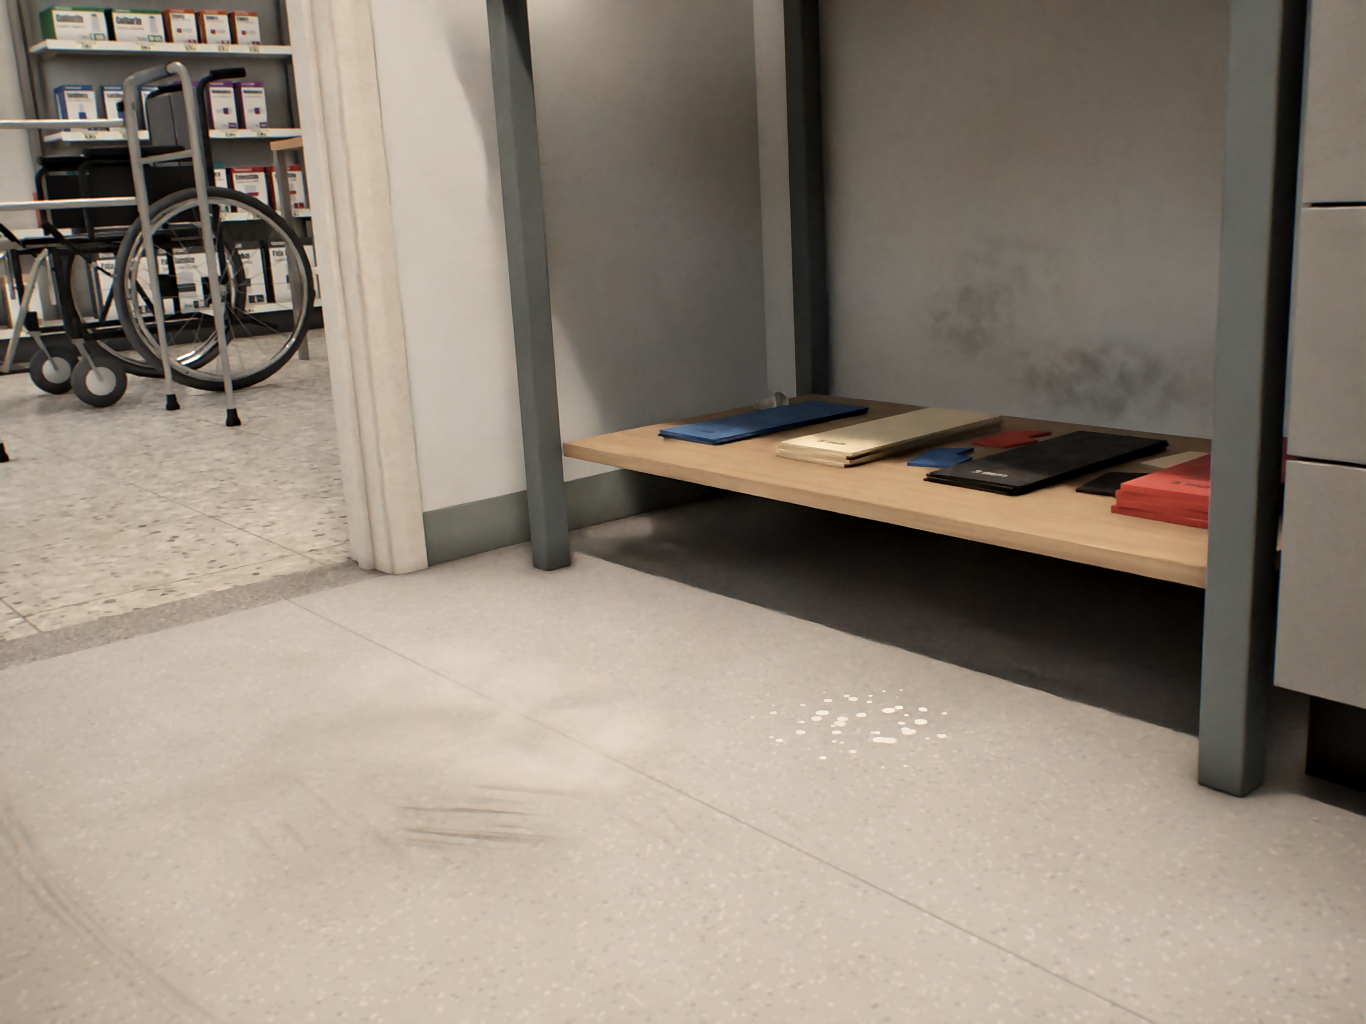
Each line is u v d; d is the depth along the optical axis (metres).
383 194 1.773
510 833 1.093
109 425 3.397
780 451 1.651
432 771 1.220
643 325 2.110
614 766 1.210
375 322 1.796
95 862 1.082
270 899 1.009
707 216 2.162
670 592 1.724
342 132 1.738
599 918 0.957
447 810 1.140
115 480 2.672
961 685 1.356
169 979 0.910
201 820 1.147
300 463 2.744
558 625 1.616
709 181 2.153
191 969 0.921
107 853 1.097
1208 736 1.095
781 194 2.191
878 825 1.072
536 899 0.988
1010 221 1.854
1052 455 1.520
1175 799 1.088
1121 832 1.039
